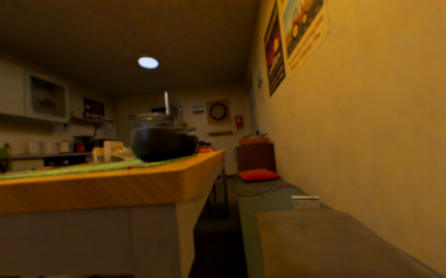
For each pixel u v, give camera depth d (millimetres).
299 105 1051
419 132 402
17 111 2008
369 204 573
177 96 4071
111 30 1994
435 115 368
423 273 274
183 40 2289
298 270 299
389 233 507
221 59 2865
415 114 407
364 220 602
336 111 701
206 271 960
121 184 180
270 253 358
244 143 1833
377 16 481
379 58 487
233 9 1849
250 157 1777
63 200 186
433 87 367
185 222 219
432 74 367
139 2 1663
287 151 1352
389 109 471
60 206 186
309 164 989
